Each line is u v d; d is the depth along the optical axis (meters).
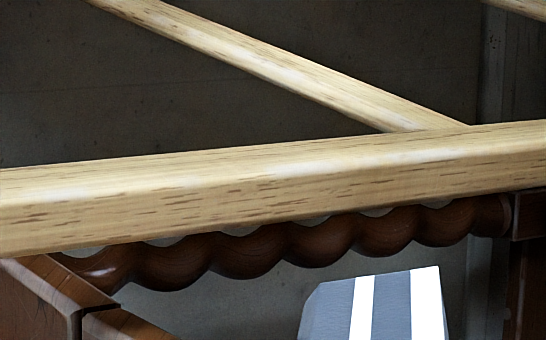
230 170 0.426
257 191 0.431
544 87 1.233
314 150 0.457
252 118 1.062
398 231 1.020
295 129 1.090
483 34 1.191
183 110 1.023
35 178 0.396
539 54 1.222
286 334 1.121
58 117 0.961
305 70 0.589
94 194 0.396
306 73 0.584
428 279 0.146
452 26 1.173
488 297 1.236
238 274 0.949
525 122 0.529
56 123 0.961
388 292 0.144
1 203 0.378
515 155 0.499
